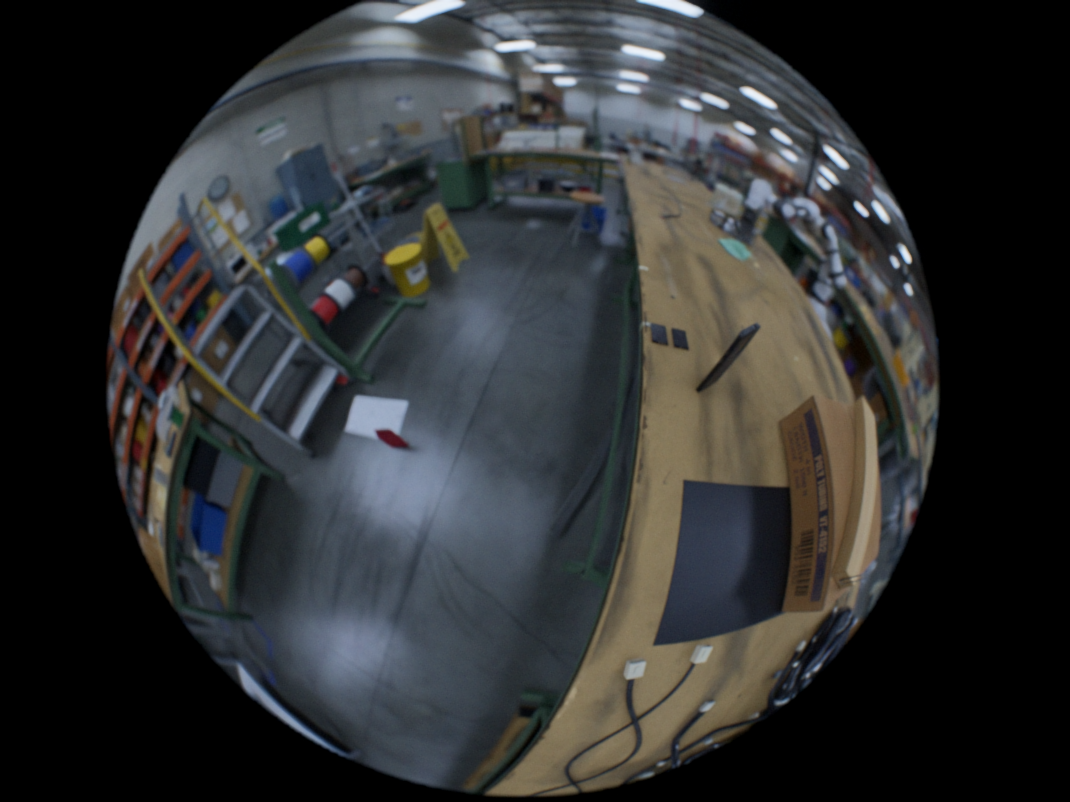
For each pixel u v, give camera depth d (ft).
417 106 10.013
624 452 4.076
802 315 1.864
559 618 2.673
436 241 7.139
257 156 3.271
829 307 4.204
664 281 2.006
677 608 0.739
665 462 1.169
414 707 1.422
